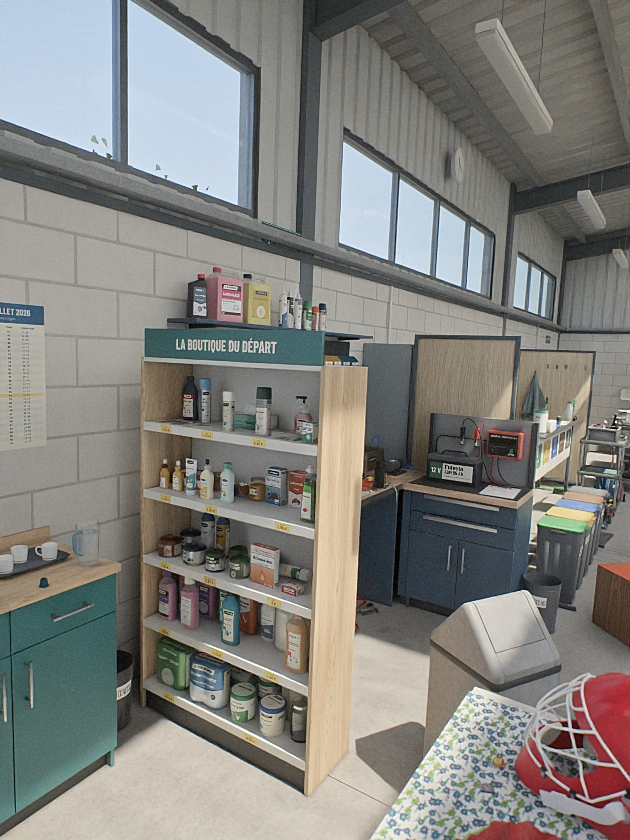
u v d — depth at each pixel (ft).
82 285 8.402
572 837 3.345
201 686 8.549
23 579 6.842
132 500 9.582
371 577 13.454
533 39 15.749
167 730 8.655
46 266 7.902
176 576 9.522
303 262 13.010
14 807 6.619
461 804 3.560
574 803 3.399
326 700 7.623
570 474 25.799
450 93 18.233
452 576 12.528
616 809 3.255
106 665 7.533
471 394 14.175
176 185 9.984
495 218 25.309
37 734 6.775
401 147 16.944
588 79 18.052
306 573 8.020
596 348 38.553
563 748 4.060
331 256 13.501
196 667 8.541
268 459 8.654
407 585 13.147
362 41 14.525
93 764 7.720
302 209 12.791
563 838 3.335
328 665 7.571
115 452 9.191
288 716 8.266
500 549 11.898
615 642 11.957
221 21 10.400
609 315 38.105
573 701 3.634
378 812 7.257
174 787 7.538
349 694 8.195
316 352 6.830
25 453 7.919
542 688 6.985
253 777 7.769
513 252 28.439
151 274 9.443
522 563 12.575
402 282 17.931
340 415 7.175
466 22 14.735
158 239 9.488
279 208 12.366
